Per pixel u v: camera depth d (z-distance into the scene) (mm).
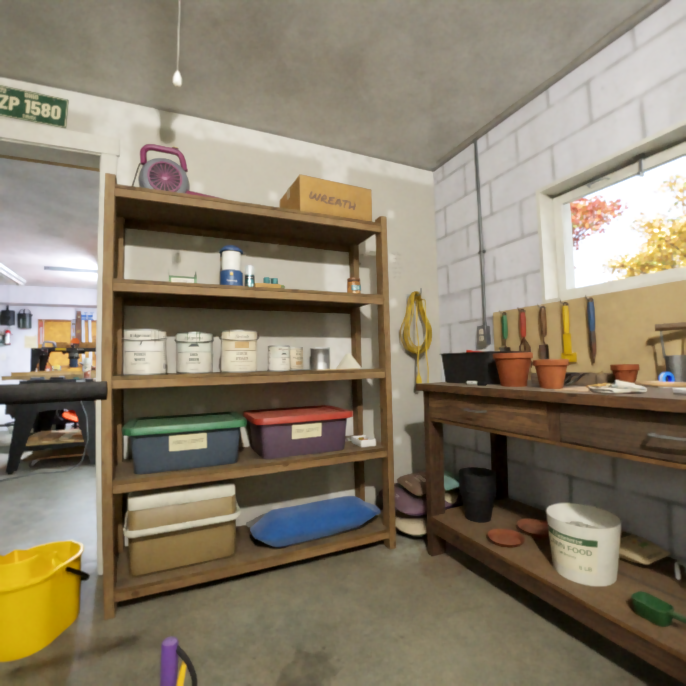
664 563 1335
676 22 1350
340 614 1427
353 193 1996
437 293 2646
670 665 937
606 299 1596
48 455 3751
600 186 1725
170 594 1568
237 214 1814
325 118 2072
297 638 1300
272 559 1679
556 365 1330
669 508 1393
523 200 2001
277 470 1712
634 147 1502
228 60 1646
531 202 1956
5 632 1175
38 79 1696
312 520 1789
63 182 2677
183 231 1950
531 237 1959
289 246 2212
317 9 1411
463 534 1647
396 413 2452
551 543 1345
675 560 1350
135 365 1541
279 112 2011
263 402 2098
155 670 1158
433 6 1405
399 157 2492
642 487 1480
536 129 1921
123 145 1872
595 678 1080
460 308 2448
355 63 1685
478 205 2272
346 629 1342
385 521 1966
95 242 3993
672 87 1372
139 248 1880
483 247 2265
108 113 1850
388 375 1978
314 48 1596
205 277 2006
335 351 2297
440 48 1606
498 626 1330
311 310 2221
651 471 1452
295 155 2259
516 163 2039
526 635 1277
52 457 3708
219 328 2022
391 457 1958
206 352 1783
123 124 1876
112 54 1582
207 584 1642
